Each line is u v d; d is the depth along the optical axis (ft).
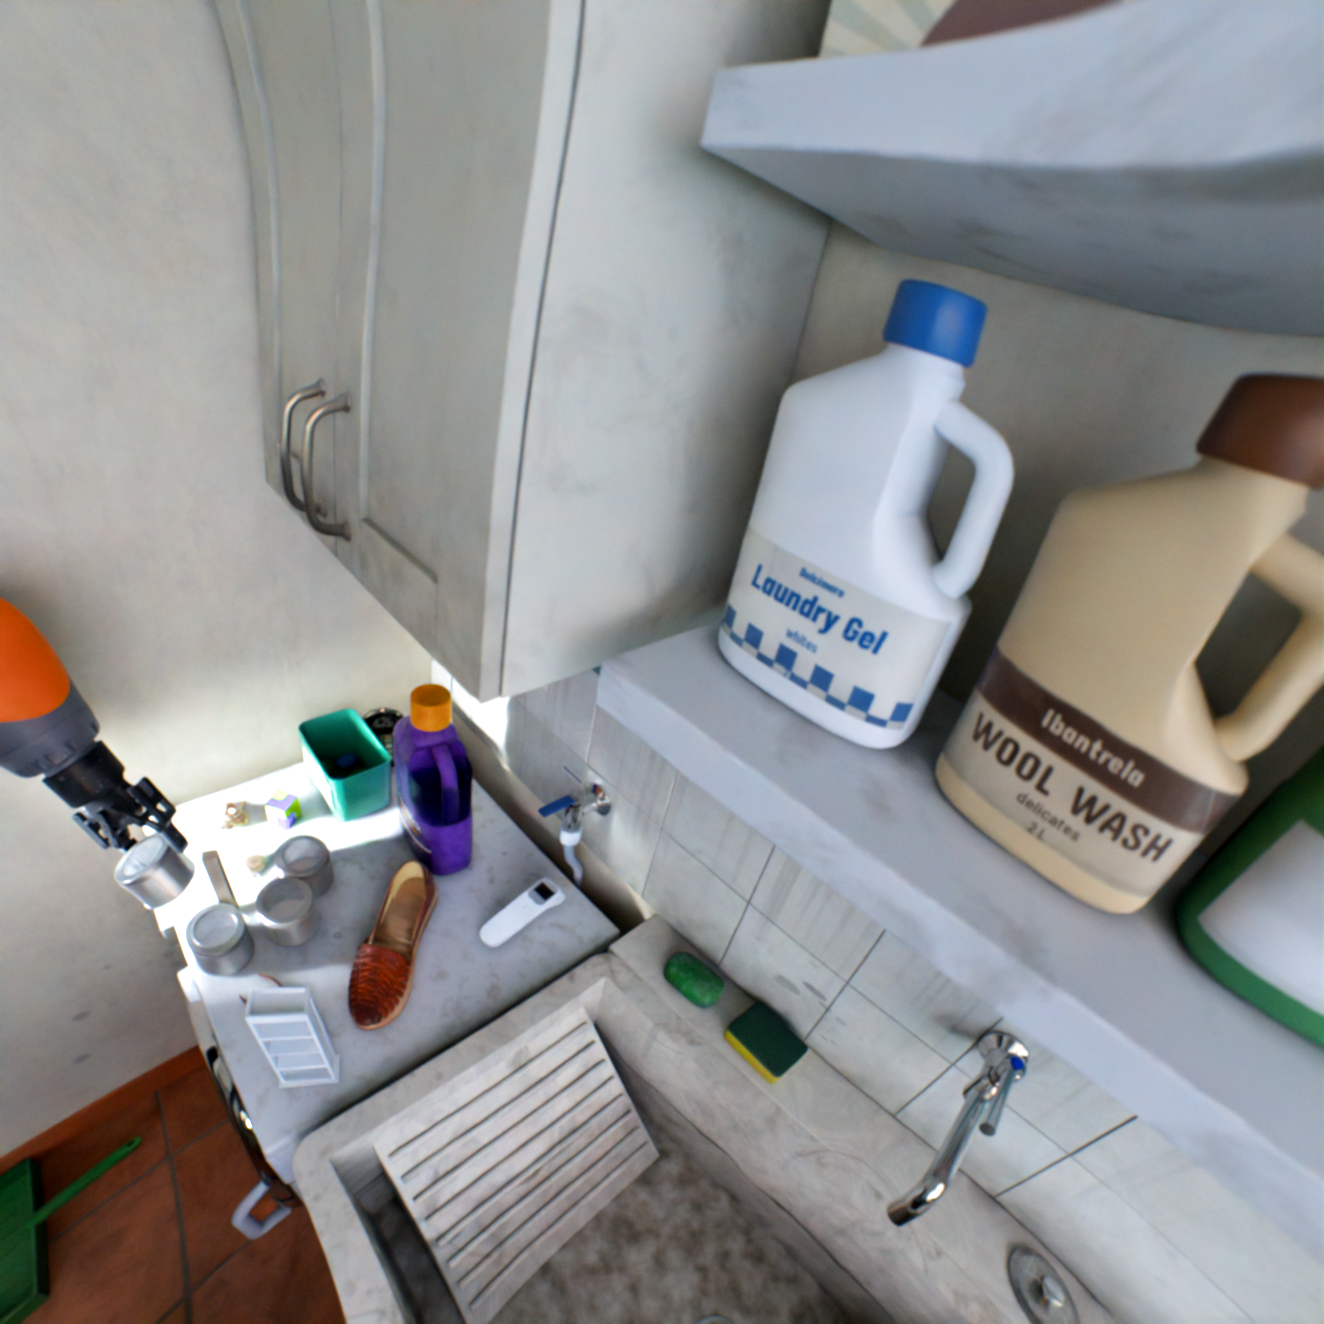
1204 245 0.711
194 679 2.867
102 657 2.458
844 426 1.181
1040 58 0.604
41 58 1.654
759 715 1.429
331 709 3.625
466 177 1.118
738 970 2.706
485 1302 1.993
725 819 2.502
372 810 3.259
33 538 2.073
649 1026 2.556
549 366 1.207
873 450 1.154
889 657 1.273
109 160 1.779
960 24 0.759
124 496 2.243
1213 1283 1.555
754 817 1.287
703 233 1.283
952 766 1.263
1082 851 1.053
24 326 1.814
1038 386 1.351
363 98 1.266
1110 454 1.282
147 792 2.029
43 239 1.763
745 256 1.407
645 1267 2.223
